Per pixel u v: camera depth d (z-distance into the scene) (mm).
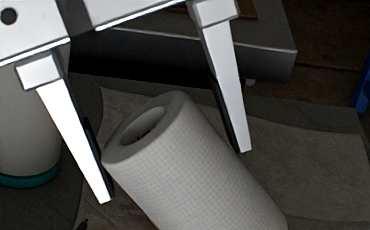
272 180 544
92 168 296
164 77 688
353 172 568
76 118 289
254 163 557
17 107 454
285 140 588
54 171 505
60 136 494
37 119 463
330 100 2367
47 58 277
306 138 595
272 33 696
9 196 485
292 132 599
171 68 683
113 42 665
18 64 277
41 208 480
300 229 504
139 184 284
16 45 259
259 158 563
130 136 305
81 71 682
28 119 460
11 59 278
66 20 258
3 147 473
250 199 297
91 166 296
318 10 2918
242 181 296
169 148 277
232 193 291
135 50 671
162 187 282
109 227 475
